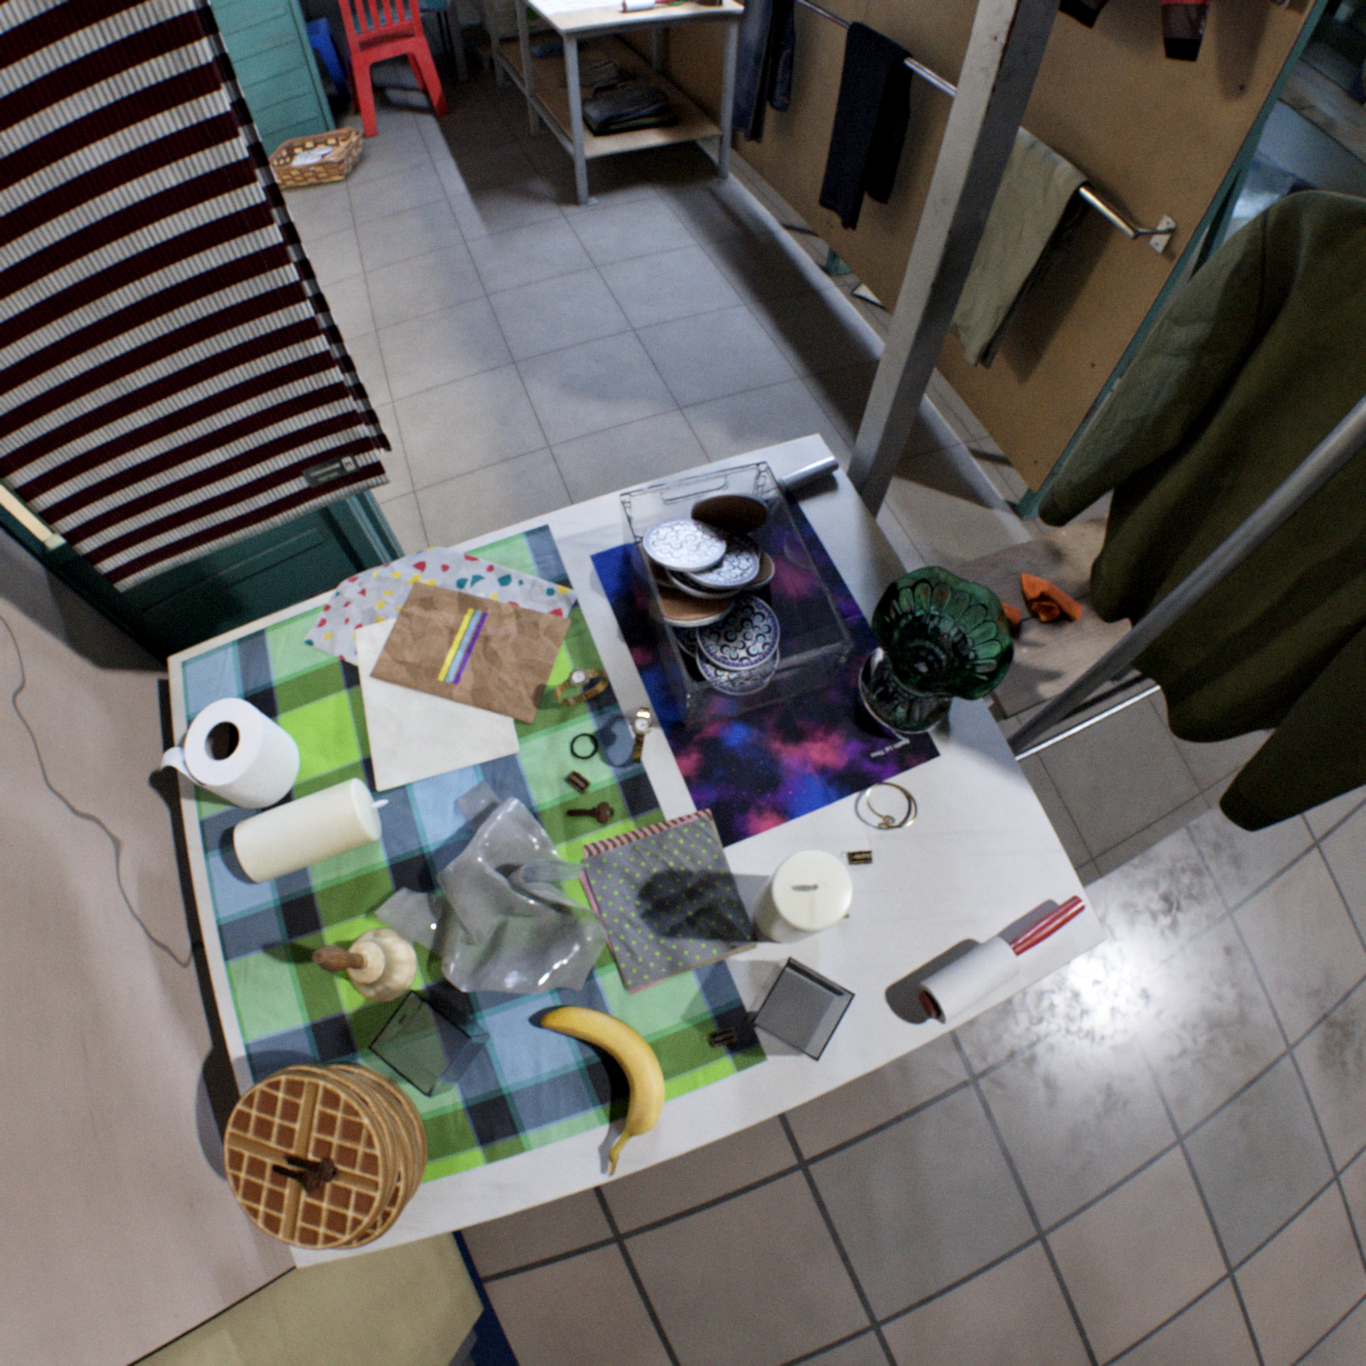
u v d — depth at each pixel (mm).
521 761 842
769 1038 725
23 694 644
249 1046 697
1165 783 1633
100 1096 541
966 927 772
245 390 497
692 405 2076
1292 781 755
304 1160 558
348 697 870
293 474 594
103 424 453
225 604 1012
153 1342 423
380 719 857
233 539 623
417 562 947
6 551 663
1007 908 780
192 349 443
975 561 1471
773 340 2205
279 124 2662
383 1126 596
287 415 538
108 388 431
